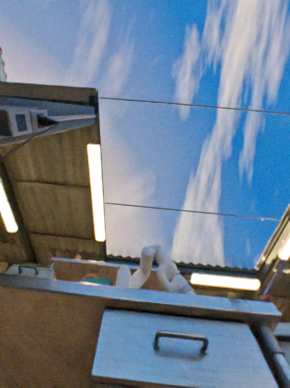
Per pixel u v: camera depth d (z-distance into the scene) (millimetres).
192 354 375
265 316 435
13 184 2442
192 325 427
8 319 504
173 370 349
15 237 3038
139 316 437
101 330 403
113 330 405
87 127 2049
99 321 481
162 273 829
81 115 1235
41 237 2898
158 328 416
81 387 630
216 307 442
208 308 439
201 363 362
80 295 447
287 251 2364
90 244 2984
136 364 353
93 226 2778
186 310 443
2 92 1815
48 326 504
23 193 2580
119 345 380
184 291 729
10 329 522
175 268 852
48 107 839
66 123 1048
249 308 445
